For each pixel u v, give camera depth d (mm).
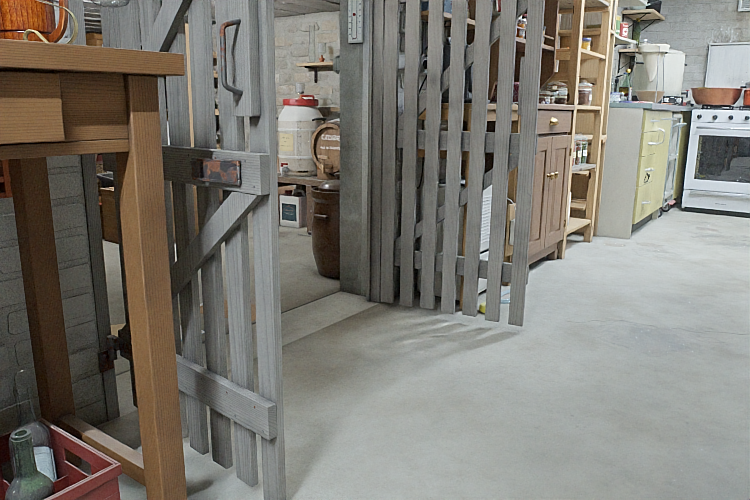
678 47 5404
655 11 5043
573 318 2427
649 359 2028
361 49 2453
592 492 1311
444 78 2229
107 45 1375
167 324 1052
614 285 2895
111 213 3608
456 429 1573
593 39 3804
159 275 1024
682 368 1957
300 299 2626
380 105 2407
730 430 1569
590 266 3246
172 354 1070
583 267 3224
